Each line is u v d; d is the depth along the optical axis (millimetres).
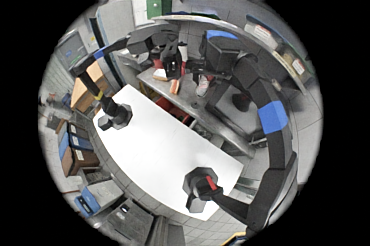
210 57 99
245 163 466
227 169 378
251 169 362
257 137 313
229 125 423
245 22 173
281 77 246
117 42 100
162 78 542
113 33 463
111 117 387
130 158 374
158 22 478
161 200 280
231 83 252
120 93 570
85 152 686
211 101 393
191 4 222
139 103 537
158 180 338
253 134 325
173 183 337
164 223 456
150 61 202
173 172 367
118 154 371
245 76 68
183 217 630
